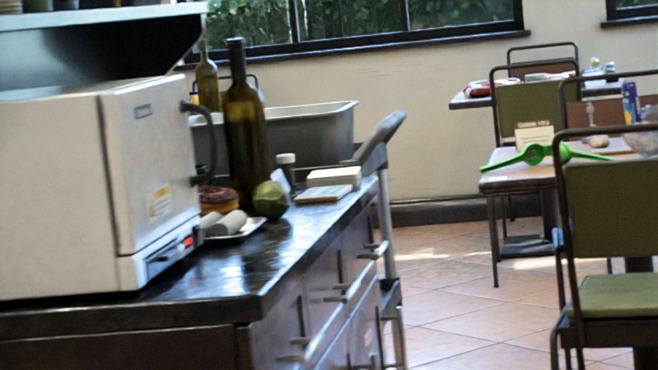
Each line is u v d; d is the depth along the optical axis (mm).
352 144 3372
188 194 2117
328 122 3150
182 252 2068
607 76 4661
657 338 3251
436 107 7577
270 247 2160
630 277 3528
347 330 2515
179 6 2693
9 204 1871
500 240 6961
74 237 1863
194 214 2140
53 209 1863
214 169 2124
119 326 1849
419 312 5579
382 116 7627
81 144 1846
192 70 7753
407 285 6128
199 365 1839
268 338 1943
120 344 1852
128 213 1849
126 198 1847
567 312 3296
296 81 7674
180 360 1842
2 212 1874
